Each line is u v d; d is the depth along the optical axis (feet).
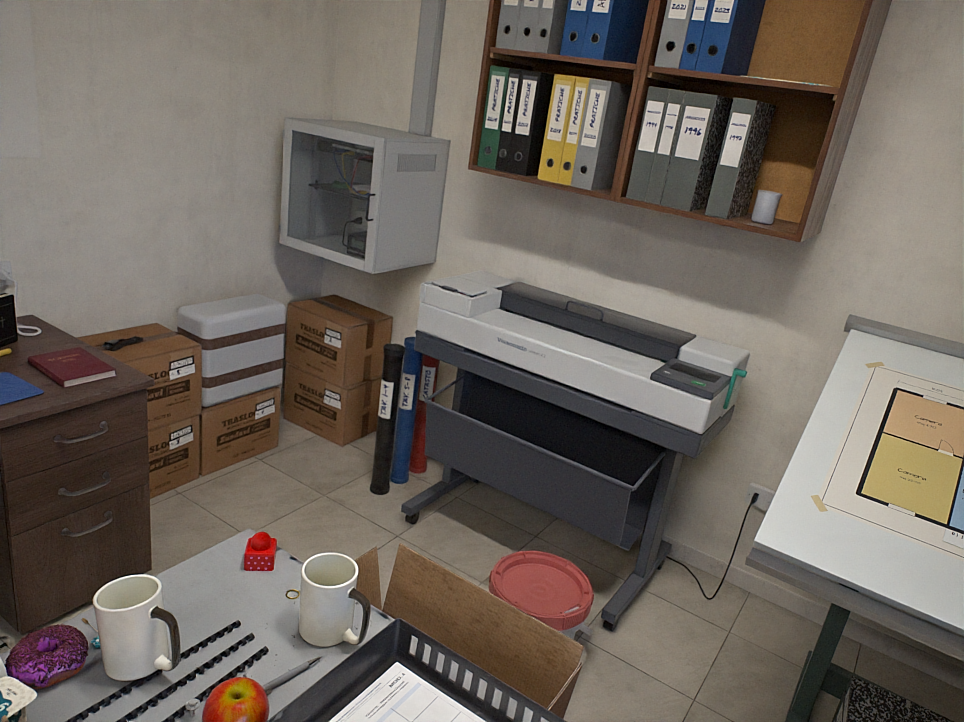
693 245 8.590
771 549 5.509
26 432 6.208
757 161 7.597
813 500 5.783
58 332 7.763
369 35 10.527
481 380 9.467
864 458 6.052
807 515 5.685
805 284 7.999
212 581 3.778
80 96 8.076
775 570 5.374
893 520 5.573
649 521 8.334
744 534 9.039
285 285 11.536
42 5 7.490
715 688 7.509
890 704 6.415
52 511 6.642
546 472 8.013
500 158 8.561
